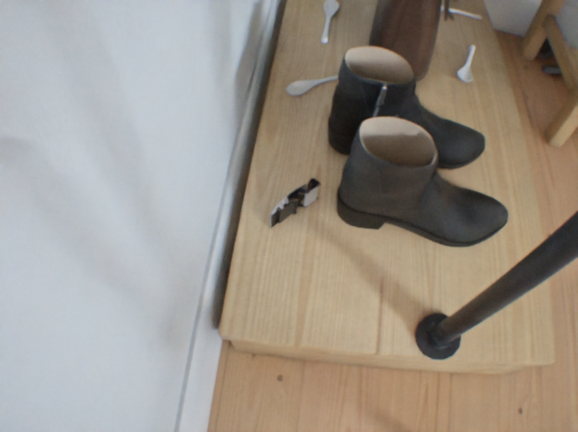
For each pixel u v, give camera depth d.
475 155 0.653
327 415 0.604
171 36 0.309
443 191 0.545
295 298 0.555
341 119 0.592
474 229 0.575
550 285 0.709
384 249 0.592
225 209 0.606
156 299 0.363
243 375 0.628
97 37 0.199
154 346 0.368
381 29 0.672
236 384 0.622
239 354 0.643
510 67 0.983
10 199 0.151
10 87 0.139
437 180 0.533
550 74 0.987
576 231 0.250
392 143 0.516
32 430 0.170
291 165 0.651
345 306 0.552
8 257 0.153
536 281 0.312
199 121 0.434
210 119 0.480
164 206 0.358
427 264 0.583
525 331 0.538
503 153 0.682
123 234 0.276
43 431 0.180
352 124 0.592
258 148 0.664
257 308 0.547
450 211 0.549
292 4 0.847
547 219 0.775
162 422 0.409
